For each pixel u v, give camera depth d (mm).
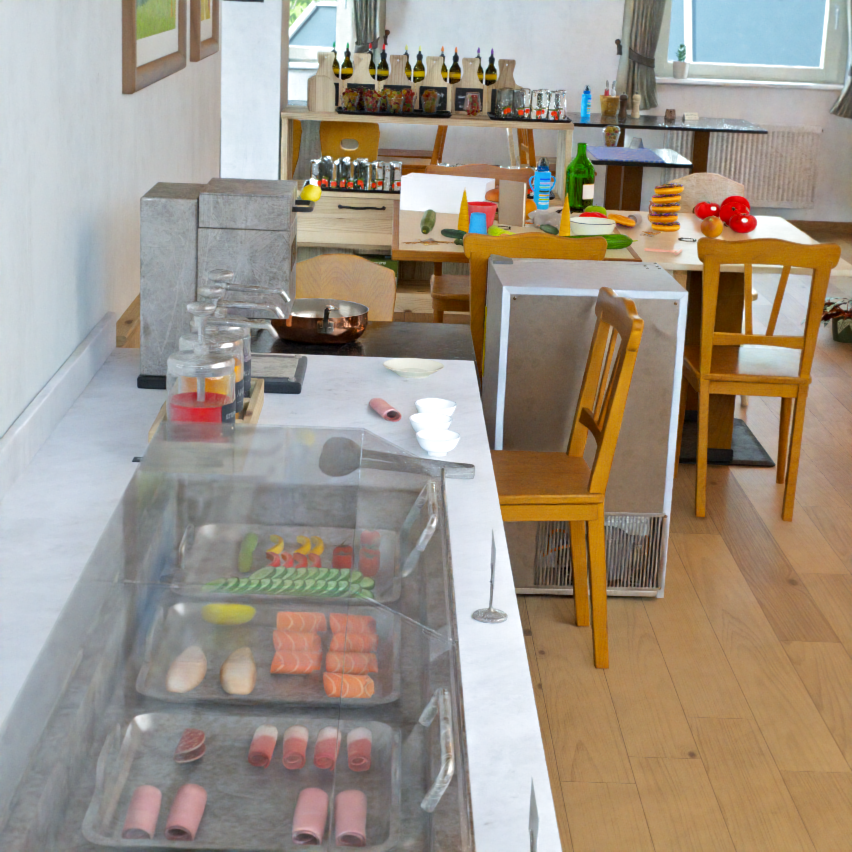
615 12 11281
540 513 4060
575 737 3831
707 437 5384
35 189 2656
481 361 5373
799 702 4066
